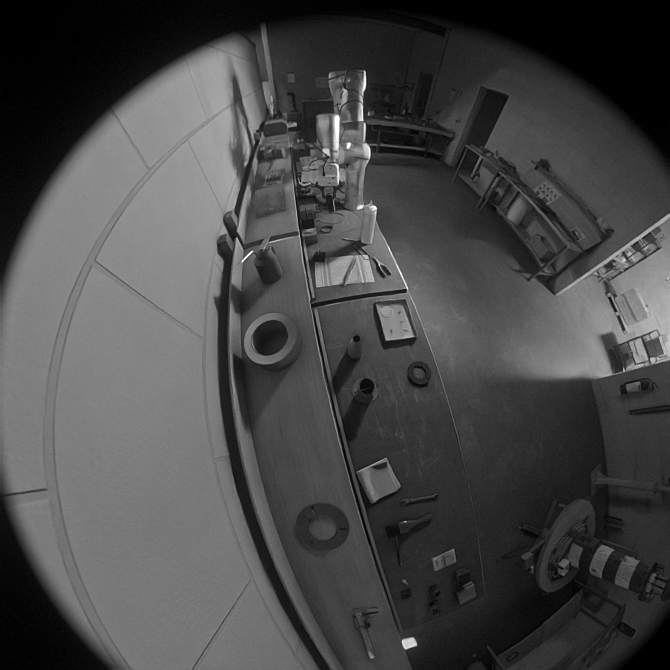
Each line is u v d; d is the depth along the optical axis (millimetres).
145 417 147
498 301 2070
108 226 81
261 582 234
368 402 790
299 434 364
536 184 1615
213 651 82
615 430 1664
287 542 316
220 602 138
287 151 624
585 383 2020
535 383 1888
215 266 342
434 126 2281
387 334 859
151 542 102
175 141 125
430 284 1993
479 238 2336
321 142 452
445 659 1088
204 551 163
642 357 2621
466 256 2185
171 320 208
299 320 412
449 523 716
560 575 959
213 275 334
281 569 268
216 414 296
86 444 73
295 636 220
